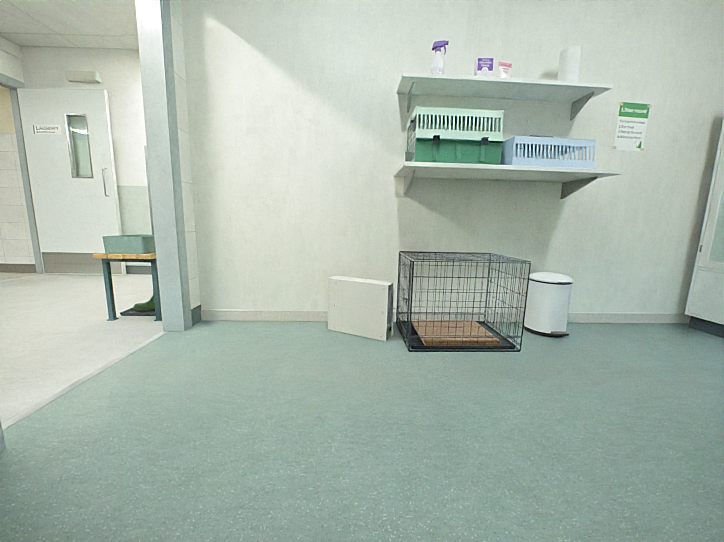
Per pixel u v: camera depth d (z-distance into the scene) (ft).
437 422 3.319
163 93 5.116
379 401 3.691
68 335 5.472
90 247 11.043
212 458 2.736
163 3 4.954
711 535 2.106
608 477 2.612
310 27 5.674
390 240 6.424
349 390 3.919
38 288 8.968
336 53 5.770
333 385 4.030
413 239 6.443
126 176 11.005
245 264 6.370
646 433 3.187
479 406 3.629
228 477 2.537
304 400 3.674
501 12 5.776
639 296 6.903
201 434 3.040
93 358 4.607
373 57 5.811
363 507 2.298
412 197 6.294
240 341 5.418
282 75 5.792
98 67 10.361
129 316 6.628
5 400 3.483
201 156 5.972
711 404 3.735
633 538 2.088
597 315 6.902
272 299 6.523
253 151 6.001
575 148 5.225
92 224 10.907
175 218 5.475
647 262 6.772
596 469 2.699
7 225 11.094
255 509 2.258
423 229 6.417
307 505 2.303
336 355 4.944
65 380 3.961
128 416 3.280
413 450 2.898
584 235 6.599
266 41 5.680
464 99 6.015
